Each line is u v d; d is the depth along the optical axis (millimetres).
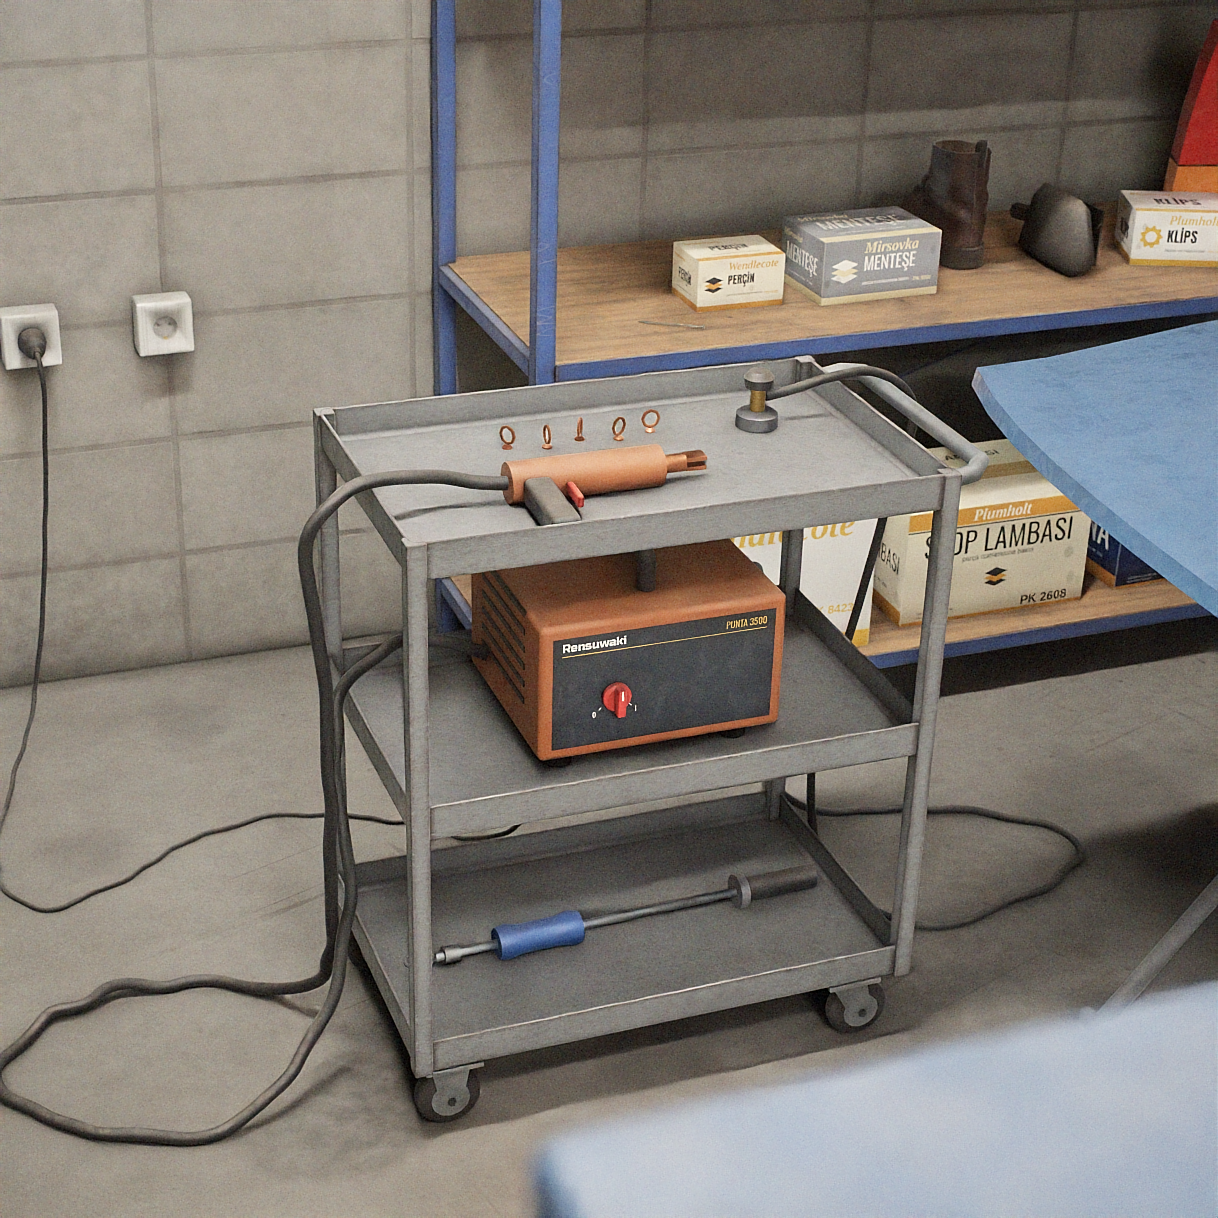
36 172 3207
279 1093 2595
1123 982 2794
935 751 3443
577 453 2448
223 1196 2497
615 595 2499
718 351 3141
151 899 3023
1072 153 3821
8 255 3244
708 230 3636
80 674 3580
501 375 3616
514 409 2650
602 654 2457
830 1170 338
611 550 2325
